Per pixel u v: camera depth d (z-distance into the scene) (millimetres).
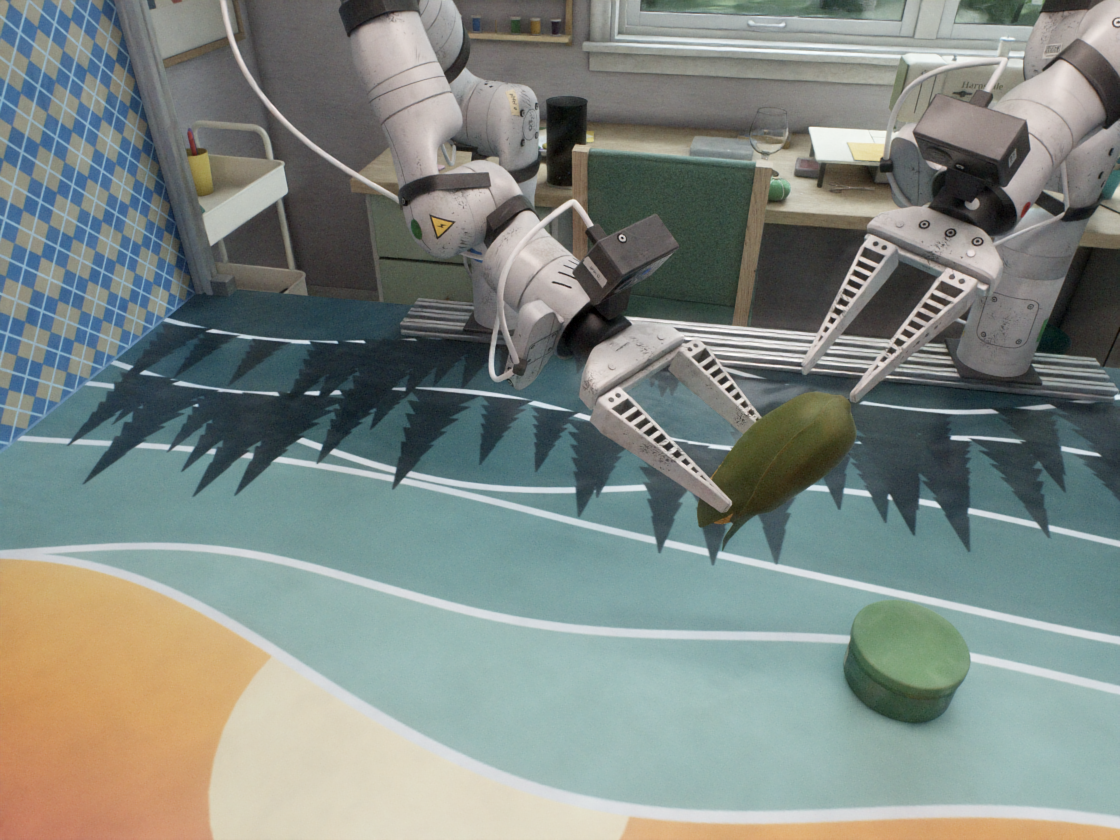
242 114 2570
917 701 655
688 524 871
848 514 886
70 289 1044
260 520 870
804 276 2700
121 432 999
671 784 627
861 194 2004
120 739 654
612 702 687
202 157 1952
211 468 942
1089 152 898
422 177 684
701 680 706
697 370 662
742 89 2404
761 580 804
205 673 707
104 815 603
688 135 2414
